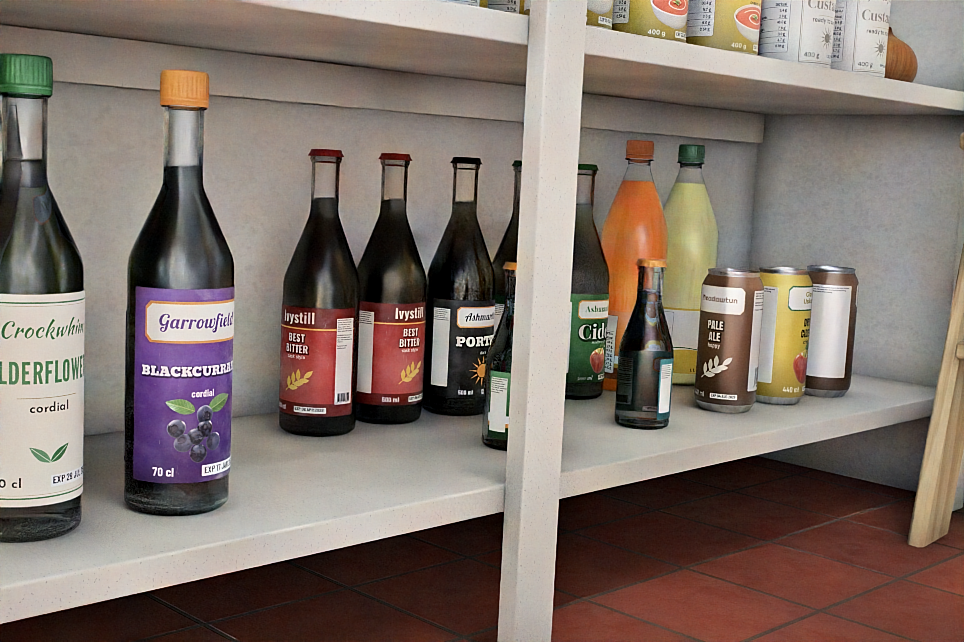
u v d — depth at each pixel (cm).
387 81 125.0
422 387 121.4
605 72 115.9
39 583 71.8
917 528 136.9
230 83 112.4
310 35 95.0
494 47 97.3
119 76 104.8
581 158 149.9
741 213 174.8
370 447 109.2
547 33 92.8
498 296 130.0
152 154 110.1
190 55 109.2
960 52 154.5
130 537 80.4
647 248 140.9
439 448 110.1
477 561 124.2
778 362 138.7
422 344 120.1
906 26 159.3
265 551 82.8
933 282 158.5
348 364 112.5
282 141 119.6
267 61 114.8
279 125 119.1
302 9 79.8
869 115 163.5
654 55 105.1
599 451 112.0
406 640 102.6
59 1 80.9
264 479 96.5
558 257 96.6
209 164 114.3
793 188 172.0
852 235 166.1
